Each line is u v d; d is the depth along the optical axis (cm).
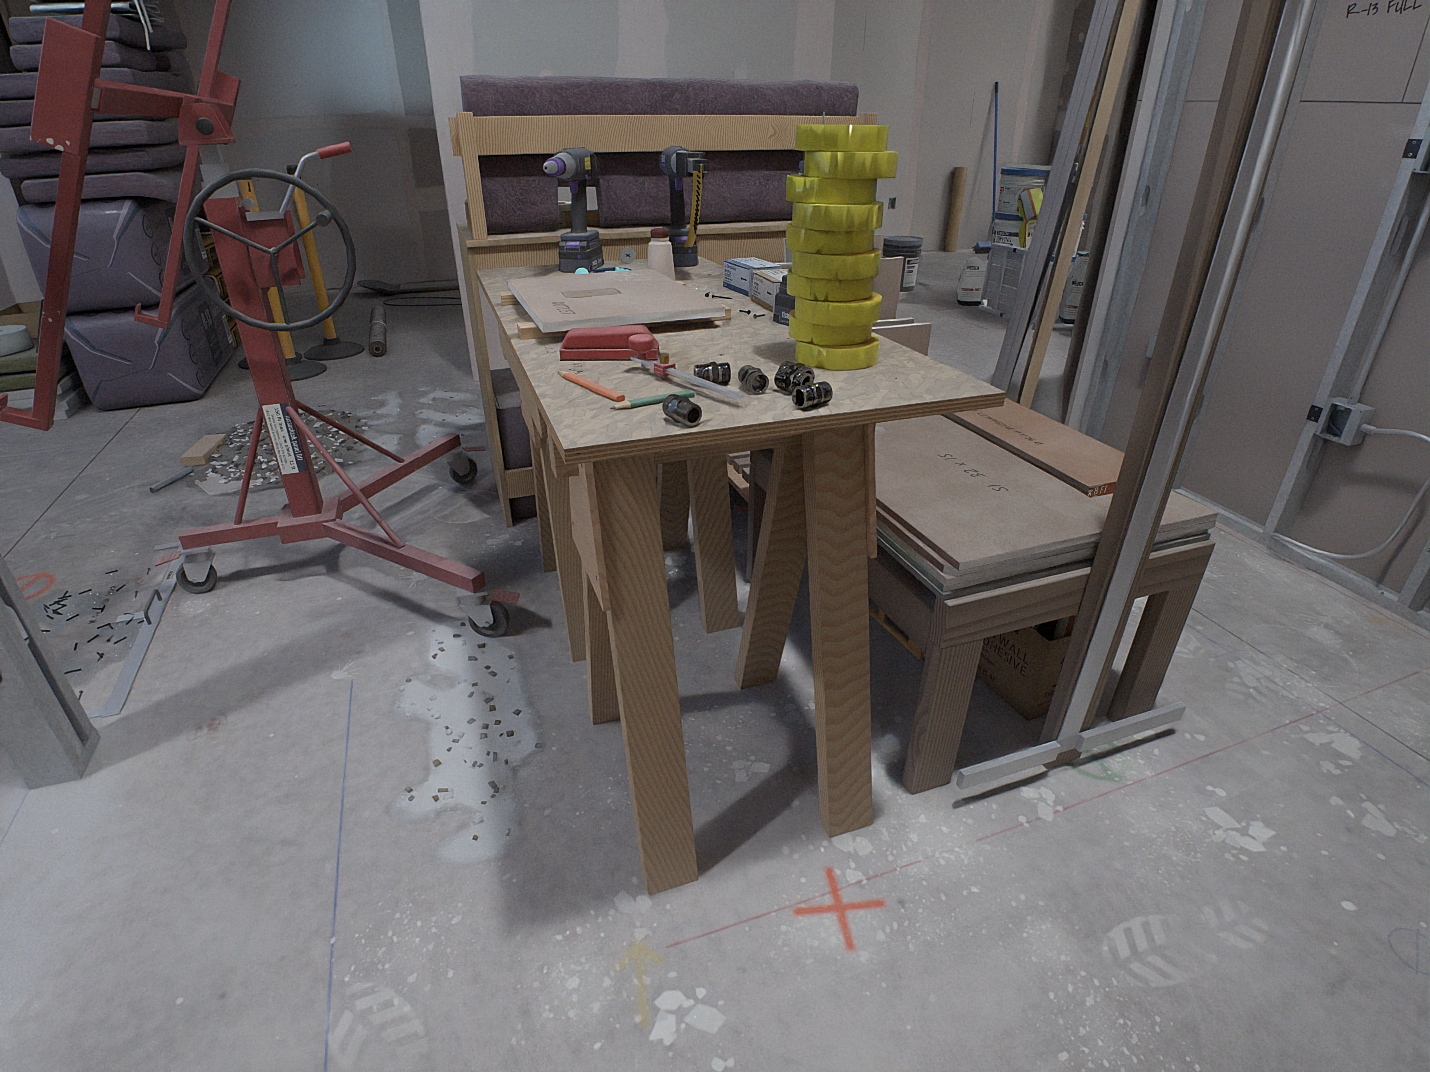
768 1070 98.5
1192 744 150.9
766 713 160.5
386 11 516.4
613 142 195.4
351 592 202.1
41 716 133.7
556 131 189.6
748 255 219.4
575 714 160.3
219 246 164.2
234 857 127.5
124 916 116.8
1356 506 204.2
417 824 134.5
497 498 252.9
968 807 137.7
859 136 88.3
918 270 651.3
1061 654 151.3
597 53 316.9
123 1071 96.2
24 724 133.2
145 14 290.6
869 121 211.7
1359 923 114.6
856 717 127.3
